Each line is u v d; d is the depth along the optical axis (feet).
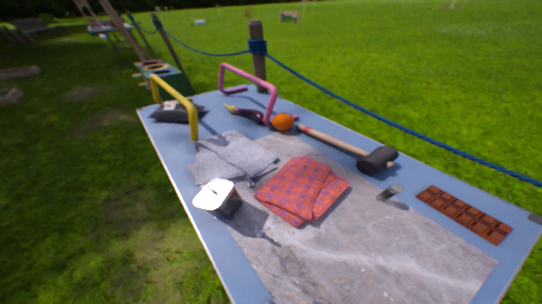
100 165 4.346
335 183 1.315
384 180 1.408
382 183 1.386
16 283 2.526
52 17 23.662
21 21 29.072
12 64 12.958
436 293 0.865
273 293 0.888
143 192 3.673
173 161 1.666
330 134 1.903
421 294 0.864
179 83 5.200
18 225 3.208
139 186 3.798
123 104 6.997
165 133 2.031
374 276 0.926
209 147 1.606
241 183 1.429
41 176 4.131
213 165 1.510
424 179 1.401
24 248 2.894
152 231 3.034
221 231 1.142
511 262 0.956
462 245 1.024
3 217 3.344
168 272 2.562
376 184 1.381
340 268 0.959
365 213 1.195
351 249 1.029
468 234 1.074
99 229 3.095
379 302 0.847
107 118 6.166
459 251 1.001
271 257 1.012
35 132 5.629
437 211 1.193
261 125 2.088
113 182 3.911
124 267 2.631
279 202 1.156
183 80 5.194
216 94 2.834
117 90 8.187
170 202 3.464
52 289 2.456
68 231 3.088
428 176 1.422
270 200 1.174
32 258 2.772
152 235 2.981
